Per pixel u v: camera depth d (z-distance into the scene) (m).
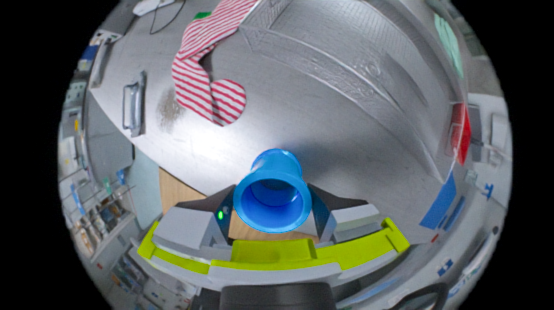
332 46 0.136
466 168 0.219
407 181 0.211
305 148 0.187
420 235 0.312
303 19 0.123
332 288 0.953
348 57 0.143
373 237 0.065
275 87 0.161
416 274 0.475
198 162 0.192
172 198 0.245
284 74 0.155
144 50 0.103
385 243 0.058
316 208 0.108
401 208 0.235
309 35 0.132
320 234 0.093
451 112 0.150
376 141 0.184
